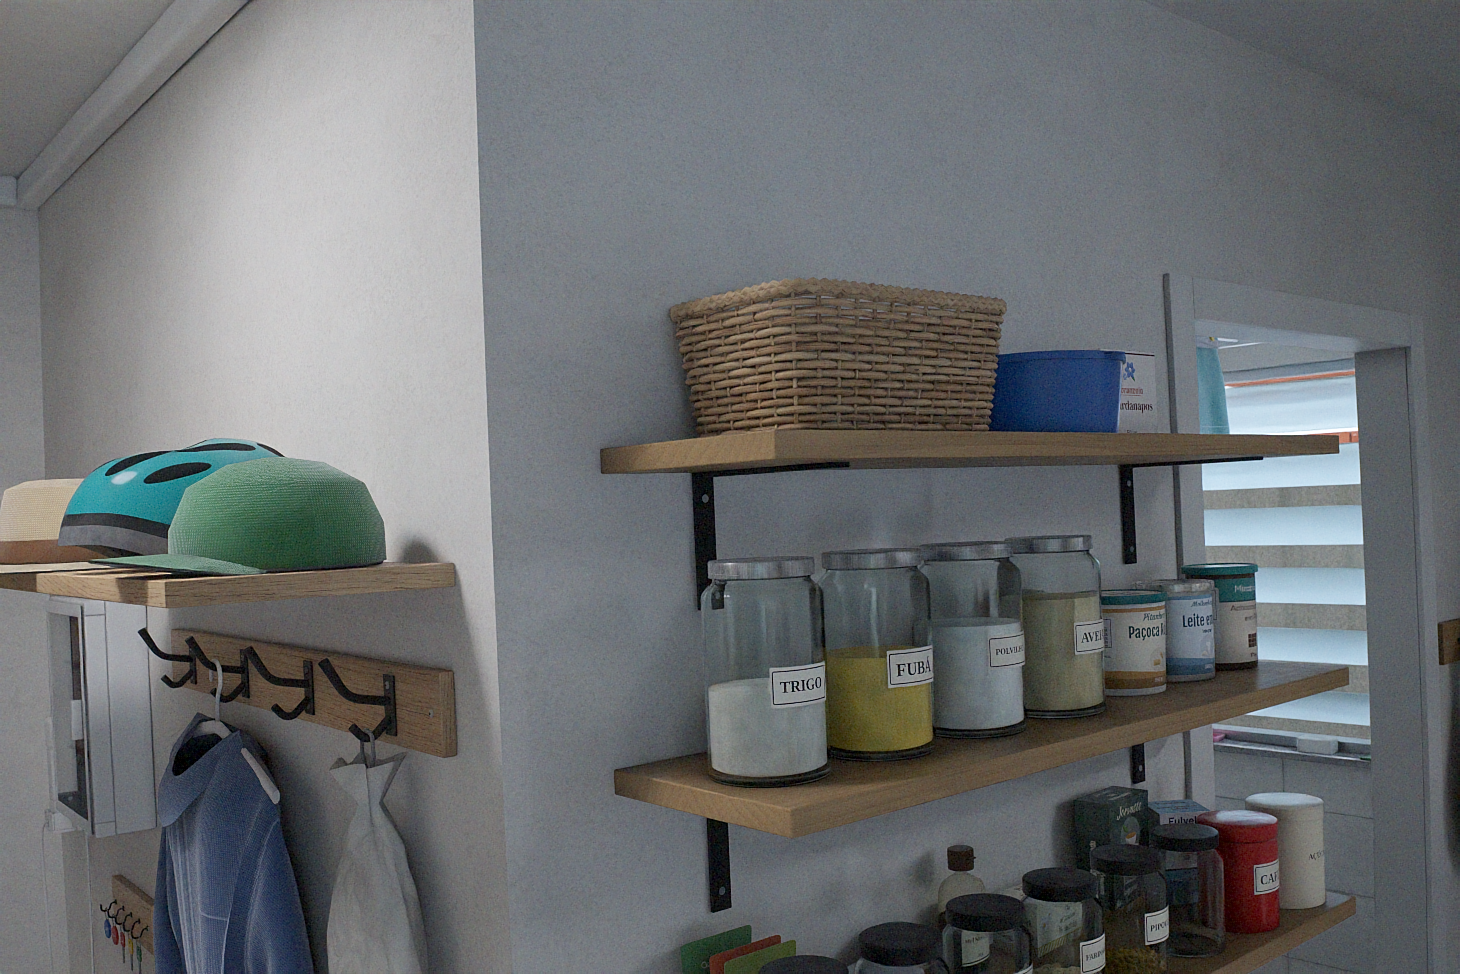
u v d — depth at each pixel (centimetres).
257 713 160.8
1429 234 248.4
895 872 144.8
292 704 146.9
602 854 119.8
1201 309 189.0
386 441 129.7
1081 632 136.8
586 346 120.7
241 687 157.9
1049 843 163.0
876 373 113.8
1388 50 208.3
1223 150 197.5
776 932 133.2
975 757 118.7
